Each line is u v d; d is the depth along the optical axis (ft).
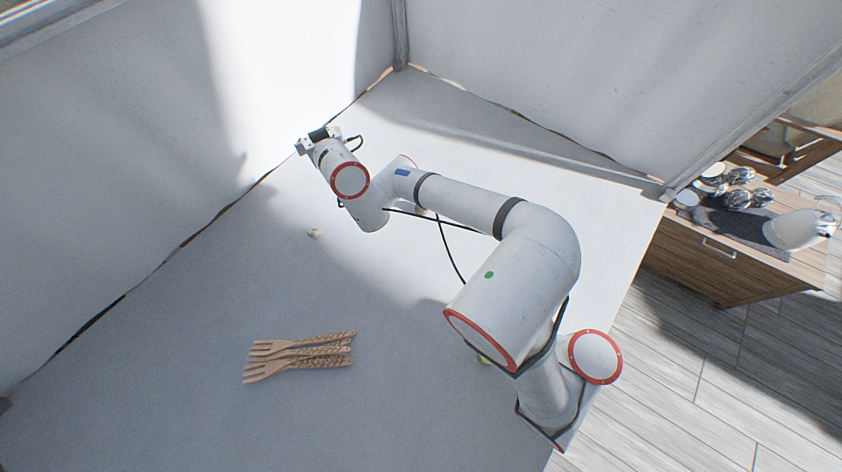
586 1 2.824
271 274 3.254
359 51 4.018
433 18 3.928
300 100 3.683
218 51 2.680
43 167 2.203
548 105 3.827
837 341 5.445
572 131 3.920
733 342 5.472
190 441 2.599
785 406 5.021
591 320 2.975
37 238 2.362
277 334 2.977
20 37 1.734
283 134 3.710
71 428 2.659
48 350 2.888
